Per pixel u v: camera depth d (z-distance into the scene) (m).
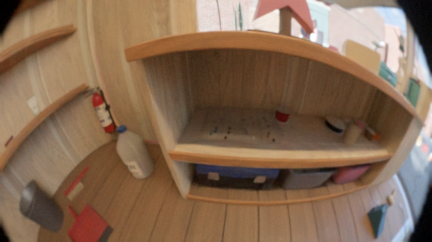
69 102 0.557
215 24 2.806
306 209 0.429
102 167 0.686
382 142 0.285
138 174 0.605
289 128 0.468
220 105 0.620
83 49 0.476
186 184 0.544
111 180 0.611
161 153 0.797
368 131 0.333
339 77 0.391
